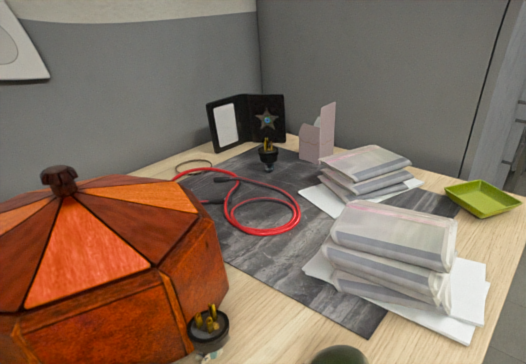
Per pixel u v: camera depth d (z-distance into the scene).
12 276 0.277
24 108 0.524
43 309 0.265
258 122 0.770
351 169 0.567
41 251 0.288
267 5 0.773
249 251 0.483
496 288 0.434
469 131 0.655
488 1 0.553
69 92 0.557
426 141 0.710
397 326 0.386
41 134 0.547
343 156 0.612
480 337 0.375
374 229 0.398
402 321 0.391
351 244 0.387
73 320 0.271
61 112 0.557
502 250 0.493
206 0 0.691
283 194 0.607
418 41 0.634
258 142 0.797
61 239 0.297
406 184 0.616
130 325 0.300
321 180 0.623
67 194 0.319
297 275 0.445
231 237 0.509
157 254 0.309
